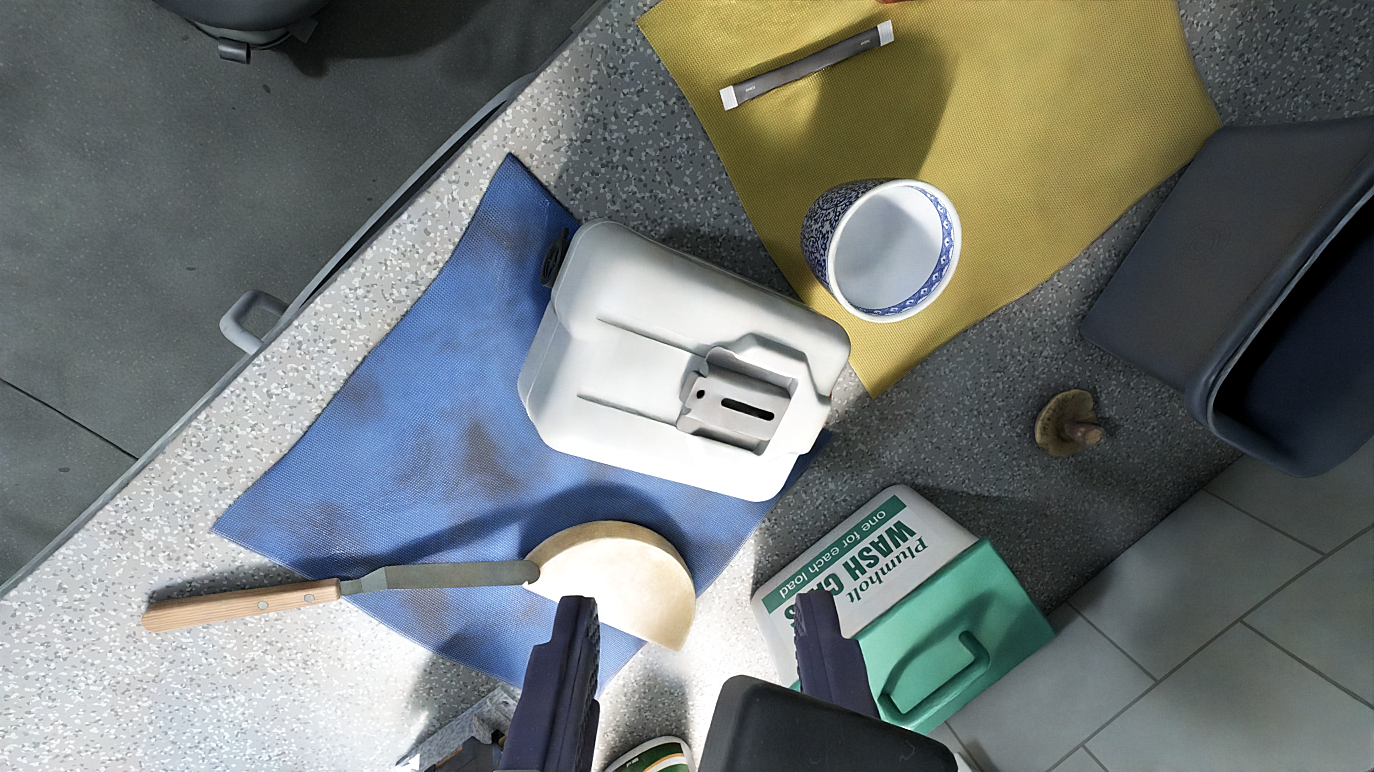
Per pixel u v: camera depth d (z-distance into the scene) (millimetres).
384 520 534
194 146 1218
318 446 504
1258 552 642
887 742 84
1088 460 664
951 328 583
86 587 505
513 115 460
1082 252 586
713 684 660
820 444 594
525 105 459
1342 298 545
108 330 1286
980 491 650
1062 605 718
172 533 505
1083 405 624
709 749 97
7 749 534
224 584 526
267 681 560
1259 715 575
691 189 500
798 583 603
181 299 1293
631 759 653
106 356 1300
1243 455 700
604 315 408
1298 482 658
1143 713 619
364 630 563
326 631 556
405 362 497
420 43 1237
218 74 1192
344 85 1234
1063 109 539
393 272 476
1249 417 563
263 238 1287
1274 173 516
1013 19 508
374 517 532
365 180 1290
